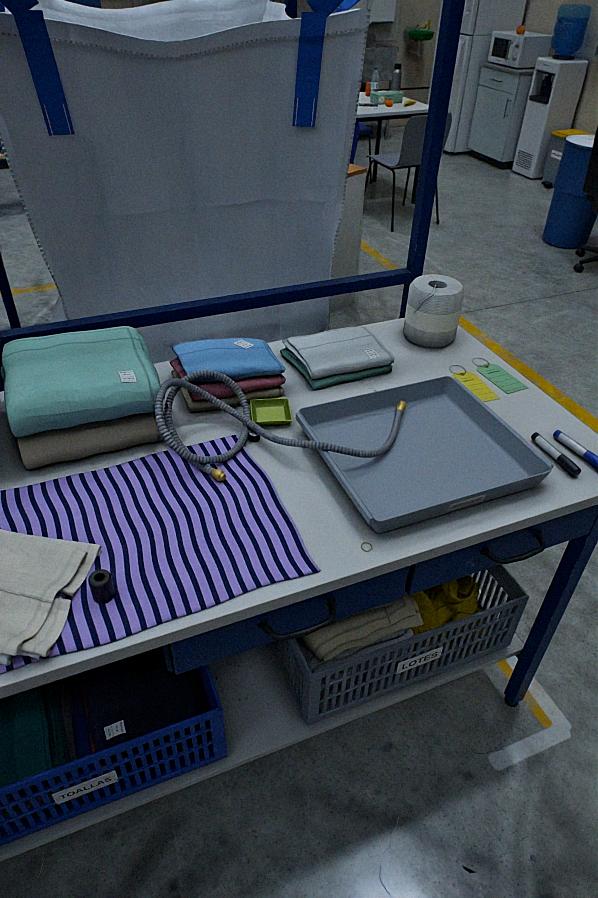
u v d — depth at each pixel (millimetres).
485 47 6097
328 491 1204
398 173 6104
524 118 5918
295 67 1620
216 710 1315
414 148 4560
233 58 1591
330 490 1207
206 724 1505
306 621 1129
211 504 1165
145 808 1589
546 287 4107
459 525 1141
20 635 913
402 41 7103
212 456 1235
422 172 1814
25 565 1022
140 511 1147
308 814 1586
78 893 1444
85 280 1830
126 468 1238
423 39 6832
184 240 1897
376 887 1466
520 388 1500
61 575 1010
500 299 3950
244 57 1598
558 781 1663
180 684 1439
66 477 1214
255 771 1666
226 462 1259
